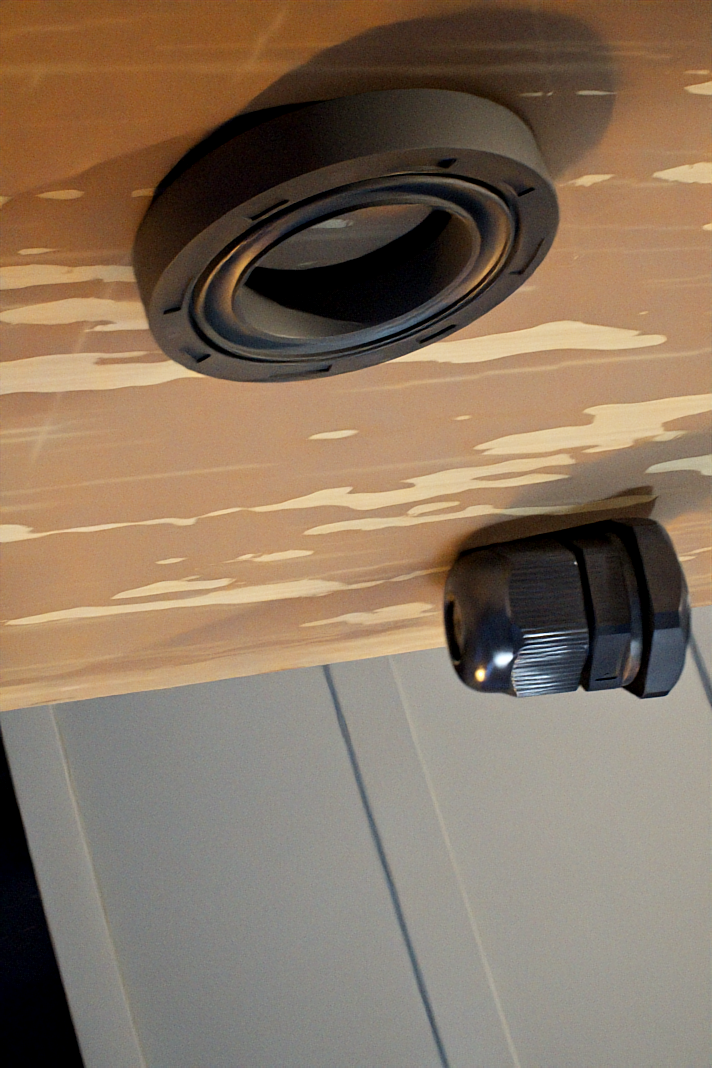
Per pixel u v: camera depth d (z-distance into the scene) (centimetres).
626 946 153.0
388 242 19.1
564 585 26.1
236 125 16.6
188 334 18.0
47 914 162.7
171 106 16.1
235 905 160.4
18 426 20.3
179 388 20.5
